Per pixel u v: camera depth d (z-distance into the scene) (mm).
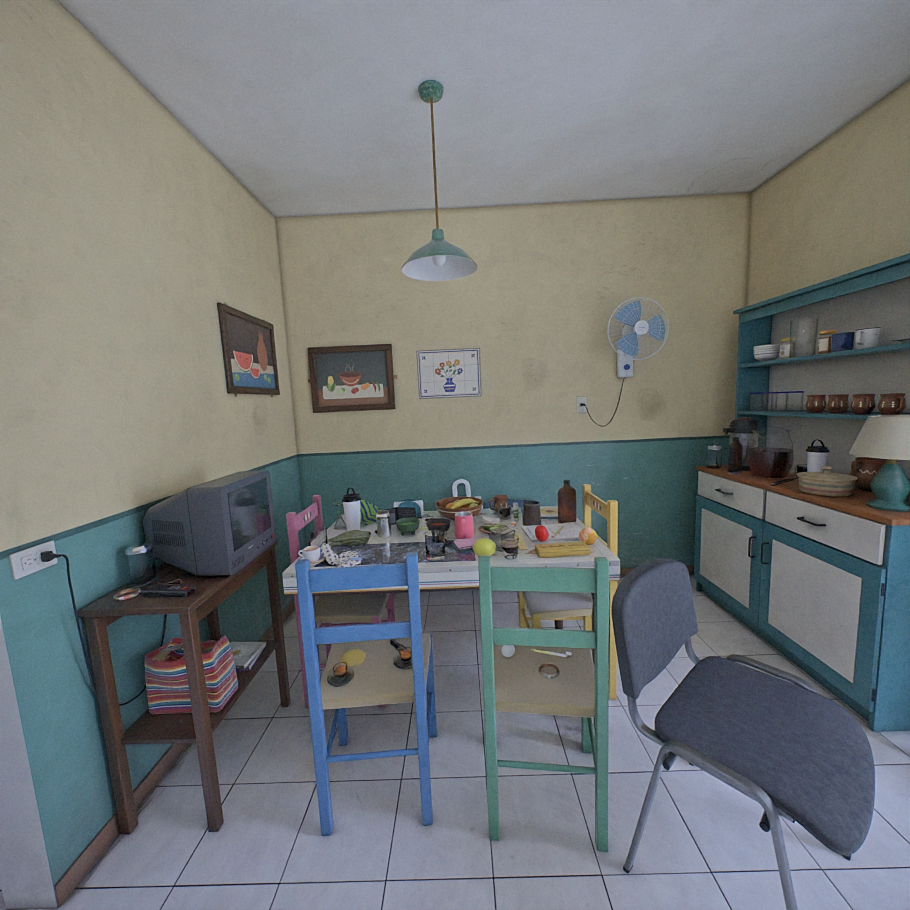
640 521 2980
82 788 1225
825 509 1735
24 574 1085
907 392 1788
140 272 1540
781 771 946
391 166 2214
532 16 1380
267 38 1417
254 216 2452
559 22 1406
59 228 1229
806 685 1199
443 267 1891
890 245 1849
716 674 1281
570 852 1217
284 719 1789
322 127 1881
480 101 1762
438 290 2792
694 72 1655
